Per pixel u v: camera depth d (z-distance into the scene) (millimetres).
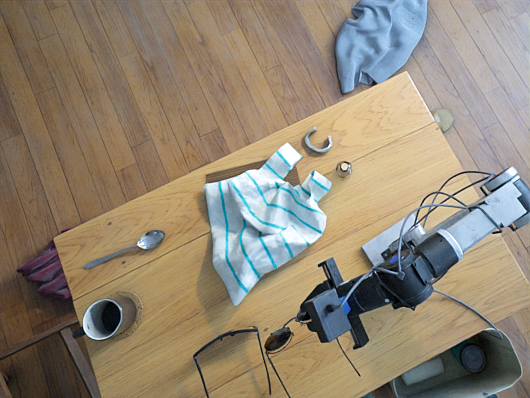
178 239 1330
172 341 1271
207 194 1331
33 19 2298
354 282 945
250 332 1272
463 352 1773
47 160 2140
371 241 1306
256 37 2267
